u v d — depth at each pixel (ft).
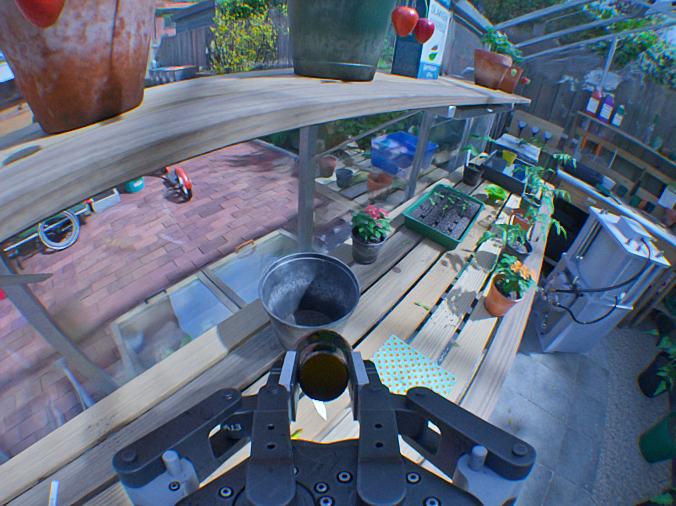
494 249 2.832
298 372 0.425
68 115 0.386
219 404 0.302
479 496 0.179
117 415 1.188
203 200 7.870
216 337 1.754
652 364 3.600
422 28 0.834
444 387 1.612
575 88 5.206
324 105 0.591
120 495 0.850
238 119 0.452
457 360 1.776
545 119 6.217
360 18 0.772
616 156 5.154
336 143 11.450
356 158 5.896
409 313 2.083
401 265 2.499
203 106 0.505
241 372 1.588
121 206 7.333
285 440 0.232
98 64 0.365
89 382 3.314
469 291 2.310
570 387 4.006
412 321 2.026
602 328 4.025
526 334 5.049
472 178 3.956
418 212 2.974
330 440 1.326
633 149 4.716
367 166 5.610
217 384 1.499
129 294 4.906
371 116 8.746
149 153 0.358
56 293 4.483
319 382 0.406
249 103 0.524
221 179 8.963
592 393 3.836
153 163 0.371
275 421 0.261
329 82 0.906
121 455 0.176
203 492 0.169
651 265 3.046
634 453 2.677
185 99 0.582
